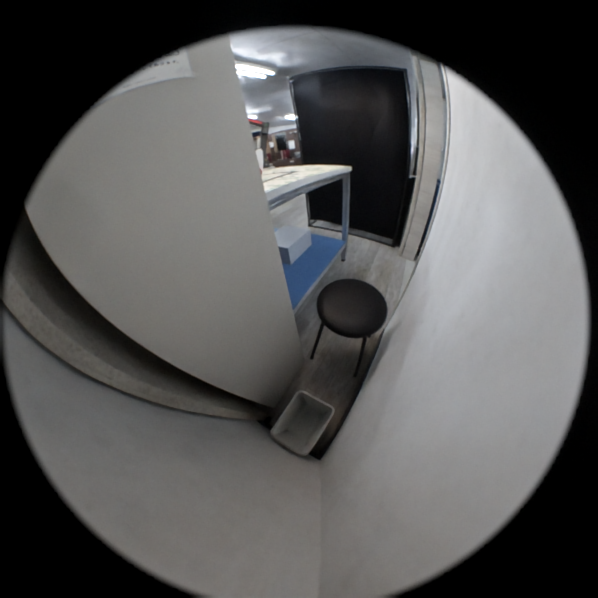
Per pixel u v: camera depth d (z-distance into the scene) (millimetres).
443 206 272
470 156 77
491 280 88
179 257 193
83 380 90
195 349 282
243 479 201
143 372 216
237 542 55
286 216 2348
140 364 229
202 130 104
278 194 474
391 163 890
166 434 180
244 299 355
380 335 975
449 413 97
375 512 81
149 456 107
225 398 561
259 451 382
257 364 517
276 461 371
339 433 623
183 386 337
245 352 435
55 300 58
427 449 95
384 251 1558
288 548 65
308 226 2020
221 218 222
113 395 137
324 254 1231
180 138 92
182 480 112
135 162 70
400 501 70
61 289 77
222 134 130
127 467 64
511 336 51
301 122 891
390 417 237
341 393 875
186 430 241
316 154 1184
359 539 56
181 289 217
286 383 876
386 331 834
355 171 1155
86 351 96
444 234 261
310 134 998
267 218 305
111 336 189
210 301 277
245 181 217
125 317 148
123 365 168
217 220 218
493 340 73
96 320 163
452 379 119
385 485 110
